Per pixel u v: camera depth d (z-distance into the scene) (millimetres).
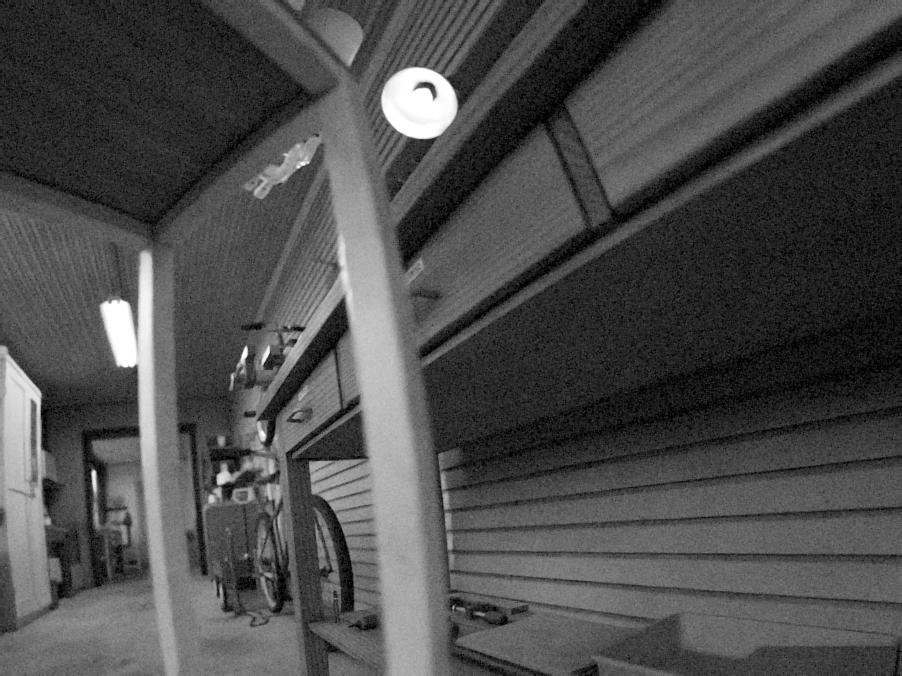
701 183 165
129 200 347
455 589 1377
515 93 225
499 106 241
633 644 491
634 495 733
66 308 2979
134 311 3276
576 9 145
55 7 139
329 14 421
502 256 336
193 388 5514
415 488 222
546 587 996
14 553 2582
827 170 116
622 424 740
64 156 268
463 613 1059
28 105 205
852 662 256
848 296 227
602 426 782
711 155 148
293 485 1163
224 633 2151
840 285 215
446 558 1315
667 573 668
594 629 706
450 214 389
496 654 689
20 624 2571
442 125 840
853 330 304
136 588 4849
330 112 230
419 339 494
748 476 502
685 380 586
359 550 2131
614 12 140
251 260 2812
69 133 245
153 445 394
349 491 2167
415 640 227
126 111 239
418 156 1109
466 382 598
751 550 502
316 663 1172
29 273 2396
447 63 900
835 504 365
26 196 279
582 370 540
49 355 3722
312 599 1172
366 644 890
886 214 126
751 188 150
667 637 523
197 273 2886
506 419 858
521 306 358
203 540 5849
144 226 383
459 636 856
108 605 3524
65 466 5275
